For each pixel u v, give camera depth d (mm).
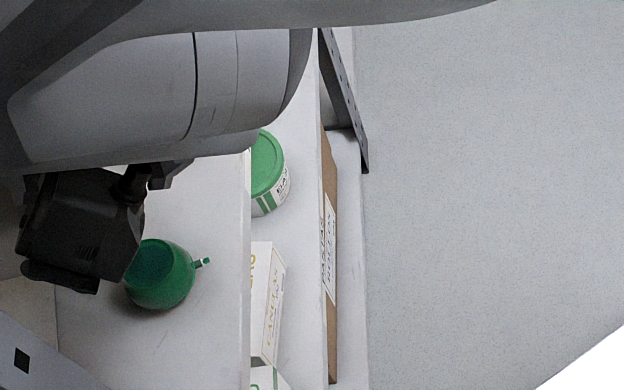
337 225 1783
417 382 1777
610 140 1954
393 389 1774
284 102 506
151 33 341
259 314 1211
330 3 304
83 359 885
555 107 1993
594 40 2052
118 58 446
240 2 311
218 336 886
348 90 1778
